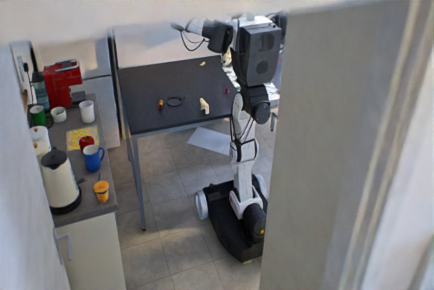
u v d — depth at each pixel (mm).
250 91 2334
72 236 1852
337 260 936
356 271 887
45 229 1375
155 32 3197
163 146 3835
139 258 2812
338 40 1061
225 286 2649
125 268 2745
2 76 1075
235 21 2260
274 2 472
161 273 2719
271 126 4032
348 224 870
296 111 1337
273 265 1745
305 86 1257
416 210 855
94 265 1988
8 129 1040
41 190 1428
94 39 3191
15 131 1129
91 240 1906
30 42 404
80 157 2126
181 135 3982
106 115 3546
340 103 1096
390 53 673
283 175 1509
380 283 953
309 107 1254
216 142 3899
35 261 1111
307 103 1262
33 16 381
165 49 3295
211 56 3453
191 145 3856
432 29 609
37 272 1114
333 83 1113
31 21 382
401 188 765
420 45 624
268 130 4079
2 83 1060
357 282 906
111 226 1911
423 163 780
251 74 2234
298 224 1453
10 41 396
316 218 1321
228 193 3049
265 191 3154
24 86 2537
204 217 3027
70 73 2387
